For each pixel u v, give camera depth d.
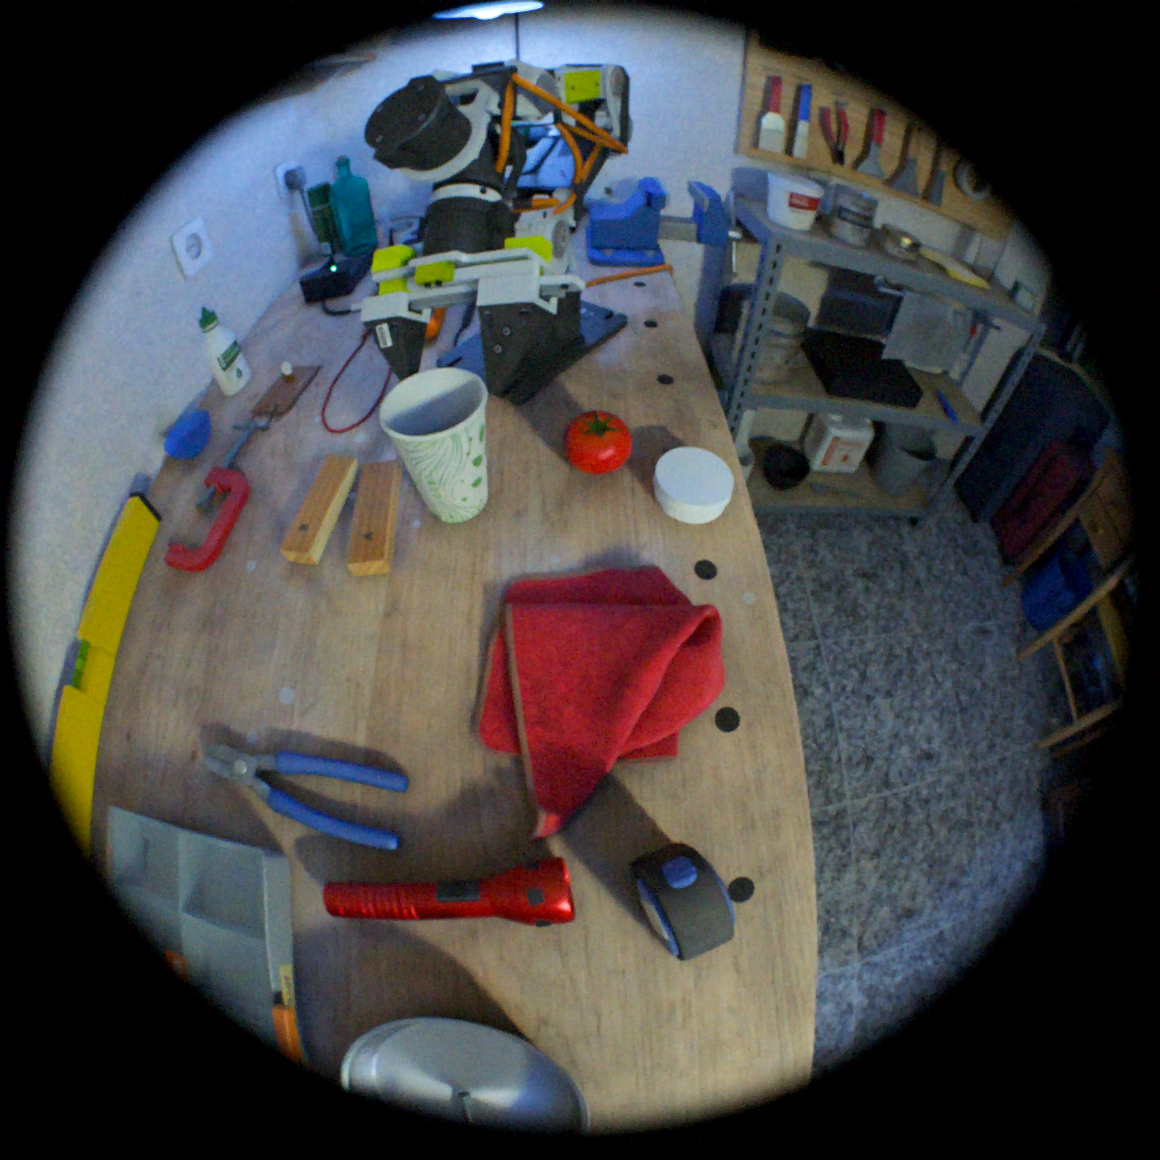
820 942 0.858
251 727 0.318
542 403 0.497
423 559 0.398
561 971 0.237
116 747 0.292
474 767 0.312
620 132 0.429
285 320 0.643
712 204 0.597
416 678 0.345
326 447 0.472
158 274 0.402
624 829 0.290
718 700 0.335
